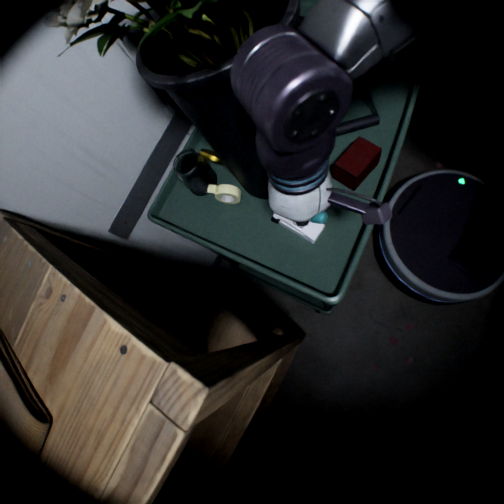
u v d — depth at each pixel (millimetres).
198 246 967
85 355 222
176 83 239
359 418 957
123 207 610
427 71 1277
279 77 133
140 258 728
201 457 571
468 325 905
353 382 1008
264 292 1259
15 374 237
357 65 138
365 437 925
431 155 1153
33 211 439
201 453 574
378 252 1043
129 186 605
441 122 1174
